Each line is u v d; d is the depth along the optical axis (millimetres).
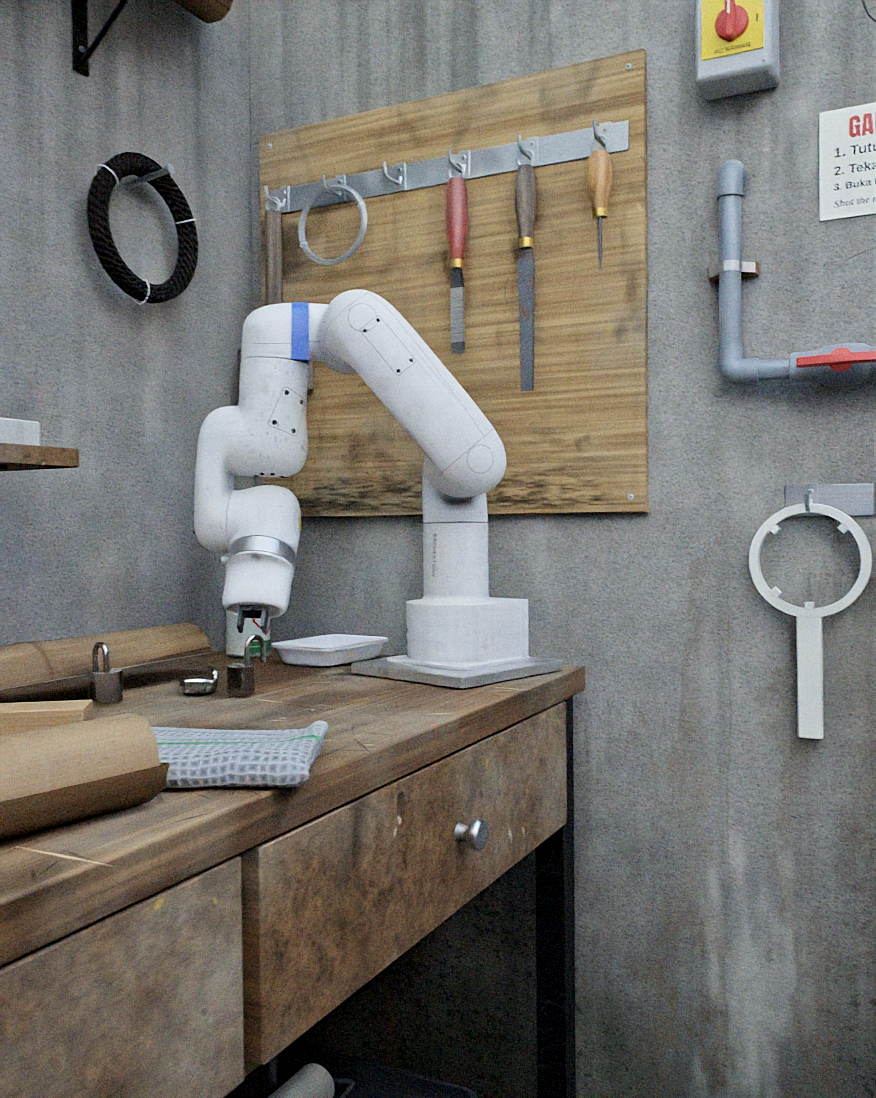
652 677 1306
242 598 1105
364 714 969
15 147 1181
